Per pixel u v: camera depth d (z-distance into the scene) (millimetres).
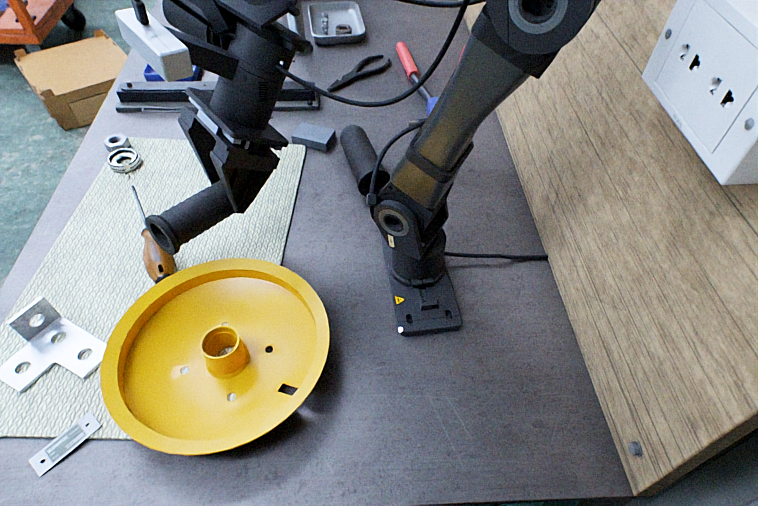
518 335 579
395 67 966
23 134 2182
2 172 2021
